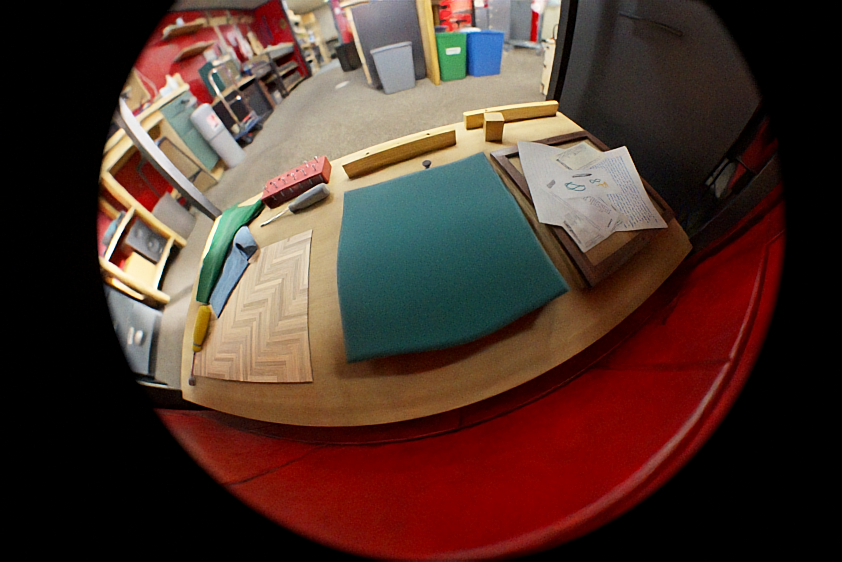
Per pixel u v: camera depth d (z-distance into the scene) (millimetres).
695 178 231
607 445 53
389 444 156
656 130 297
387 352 176
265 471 58
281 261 300
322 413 161
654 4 133
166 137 567
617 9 220
